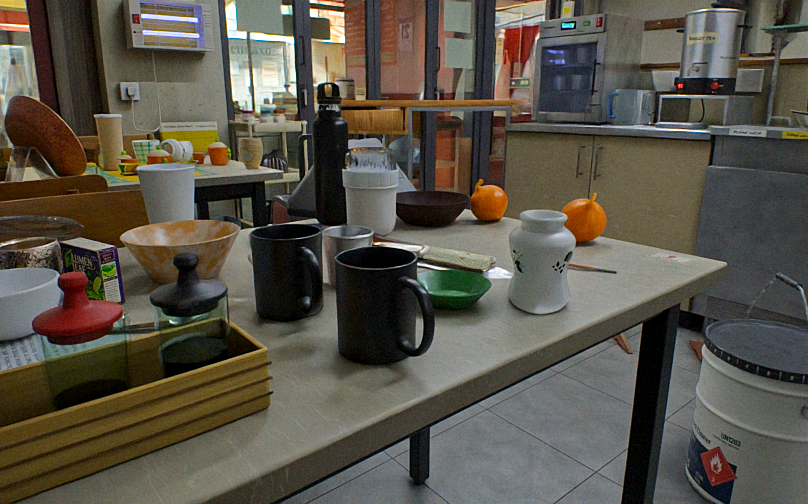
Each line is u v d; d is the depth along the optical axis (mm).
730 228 2186
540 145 2855
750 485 1314
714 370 1363
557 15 4984
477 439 1661
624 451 1609
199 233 847
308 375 506
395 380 497
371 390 480
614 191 2580
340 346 541
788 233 2030
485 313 652
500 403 1855
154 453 397
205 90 2997
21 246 714
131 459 389
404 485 1466
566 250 640
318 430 423
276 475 386
